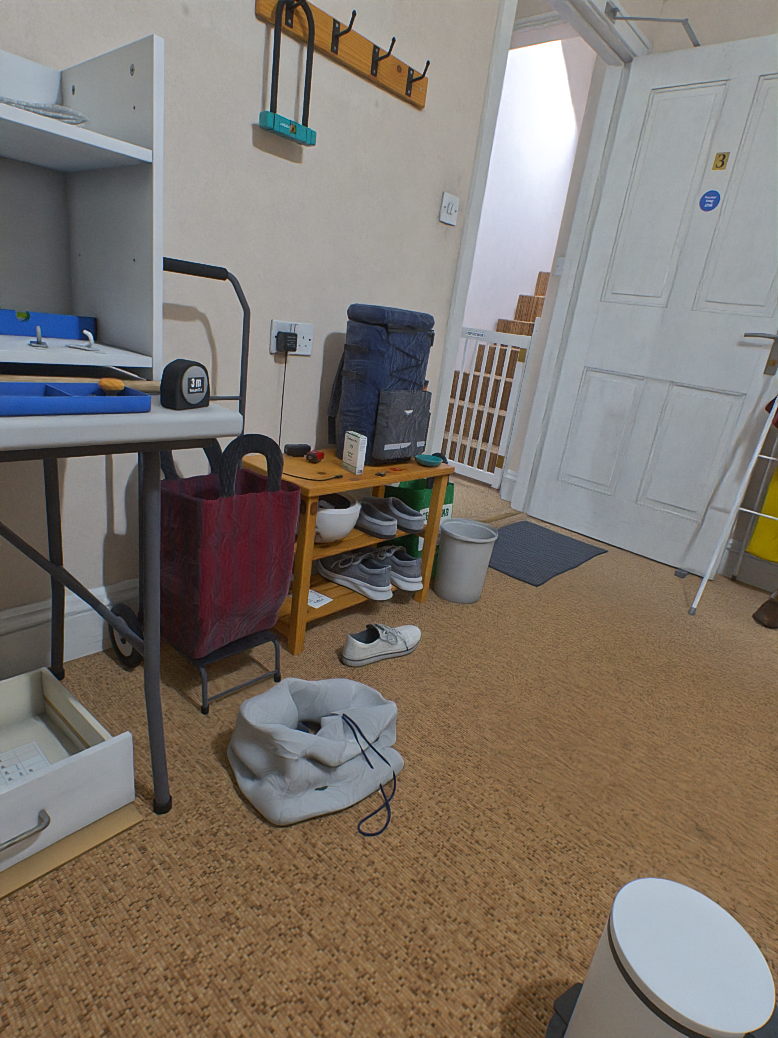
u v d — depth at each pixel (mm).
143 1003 766
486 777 1242
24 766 1069
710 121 2280
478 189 1967
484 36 1782
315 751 1057
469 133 1870
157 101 831
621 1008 639
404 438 1685
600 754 1363
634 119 2447
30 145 856
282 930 880
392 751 1209
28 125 737
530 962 886
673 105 2349
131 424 734
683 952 641
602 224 2601
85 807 980
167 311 1341
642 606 2198
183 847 988
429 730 1360
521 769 1280
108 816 1017
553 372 2906
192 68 1215
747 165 2219
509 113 3779
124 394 801
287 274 1544
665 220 2436
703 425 2467
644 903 693
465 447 3717
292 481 1434
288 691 1200
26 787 890
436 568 2051
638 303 2558
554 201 4478
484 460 3638
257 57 1305
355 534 1747
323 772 1087
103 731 1039
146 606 935
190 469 1519
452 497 2130
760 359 2289
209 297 1405
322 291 1646
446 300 2053
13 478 1217
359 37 1454
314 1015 780
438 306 2032
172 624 1314
